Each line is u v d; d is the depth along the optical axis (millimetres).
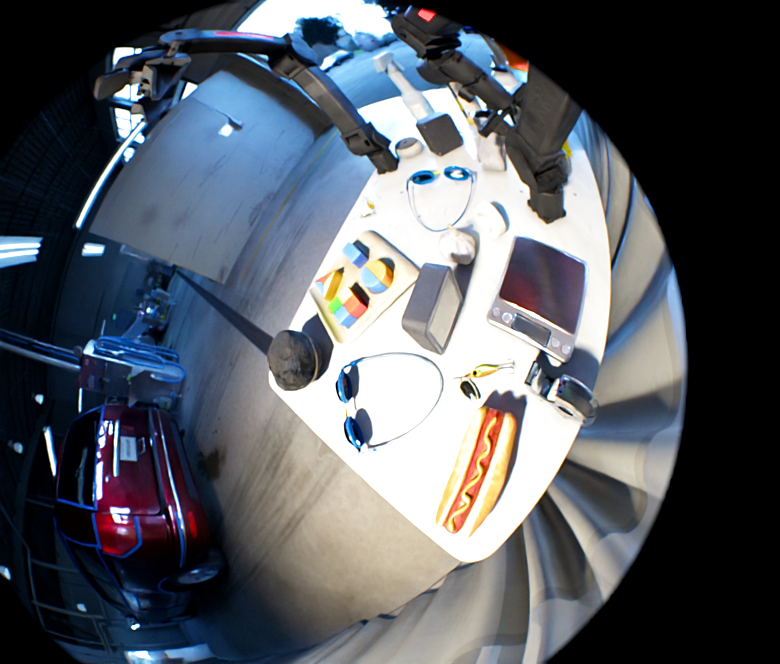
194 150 1872
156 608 1275
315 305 448
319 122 2461
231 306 2695
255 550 1494
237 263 2981
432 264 218
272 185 2767
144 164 1597
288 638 997
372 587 832
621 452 95
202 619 2008
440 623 295
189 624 2429
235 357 2290
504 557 323
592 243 112
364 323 370
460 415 249
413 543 801
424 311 216
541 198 144
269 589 1286
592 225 103
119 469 1316
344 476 1156
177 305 5769
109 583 854
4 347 1187
